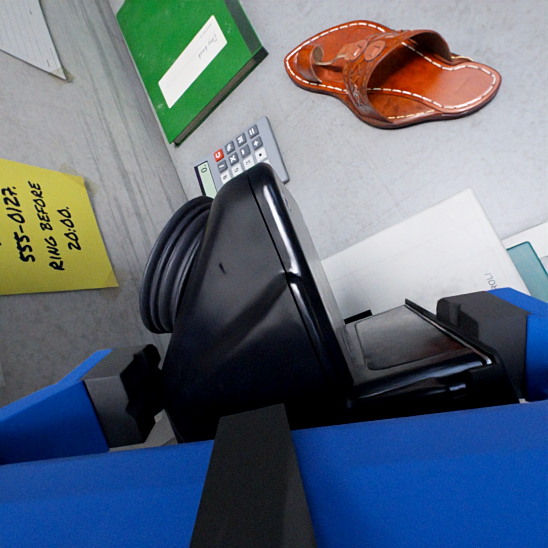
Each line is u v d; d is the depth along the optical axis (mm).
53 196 344
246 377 62
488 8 324
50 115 392
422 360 57
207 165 499
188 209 78
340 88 395
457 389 51
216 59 479
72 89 444
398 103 357
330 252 420
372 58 311
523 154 315
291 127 442
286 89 443
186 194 548
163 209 487
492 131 327
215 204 65
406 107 353
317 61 401
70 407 63
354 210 402
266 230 60
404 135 369
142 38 560
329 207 418
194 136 533
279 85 449
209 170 497
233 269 63
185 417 68
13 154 330
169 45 527
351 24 384
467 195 218
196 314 68
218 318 66
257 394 61
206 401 66
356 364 68
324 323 58
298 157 438
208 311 66
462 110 325
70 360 286
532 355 57
